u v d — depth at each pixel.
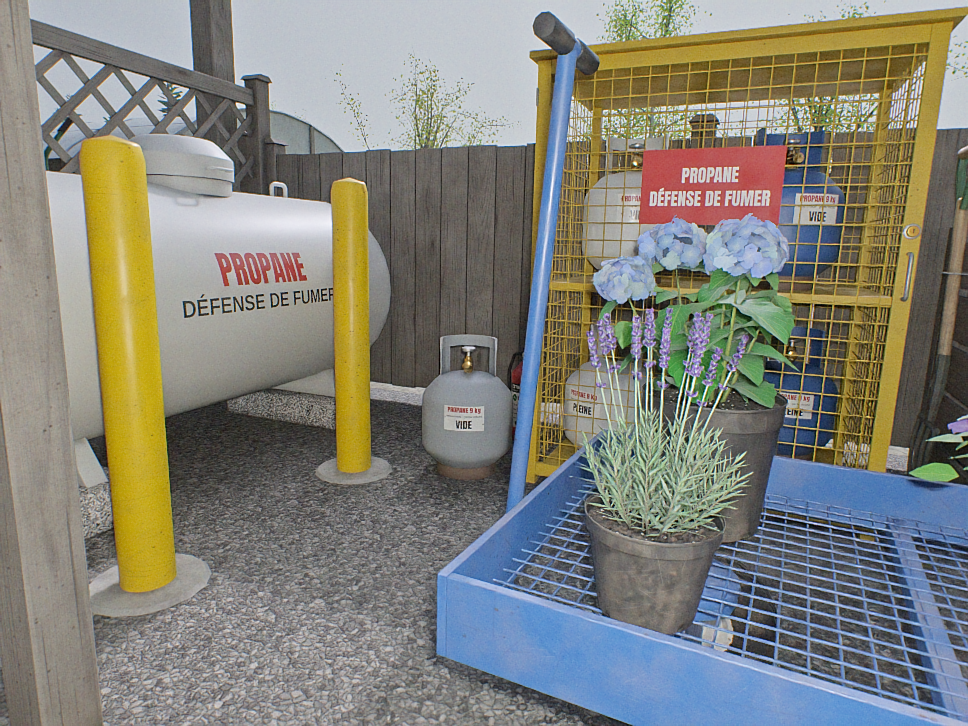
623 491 0.654
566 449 2.247
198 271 1.772
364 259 1.973
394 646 1.208
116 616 1.282
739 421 0.815
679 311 0.835
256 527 1.692
